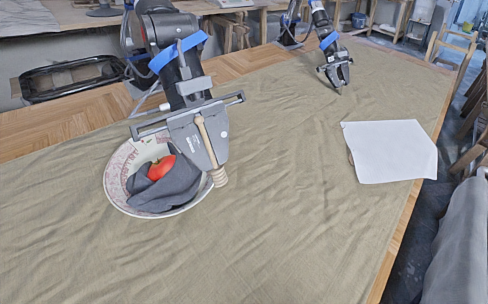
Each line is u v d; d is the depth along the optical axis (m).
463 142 1.748
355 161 0.515
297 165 0.495
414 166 0.538
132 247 0.304
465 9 6.708
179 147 0.265
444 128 1.890
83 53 1.458
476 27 6.167
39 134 0.444
